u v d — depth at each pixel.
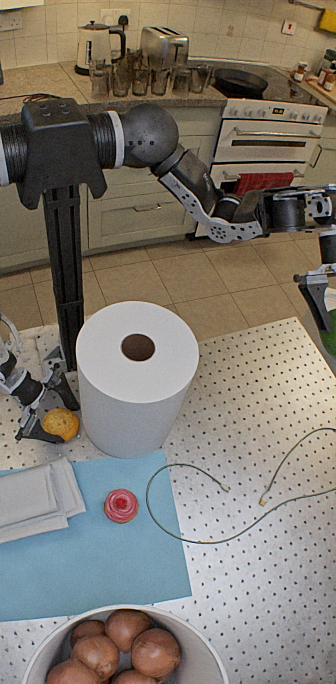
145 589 0.663
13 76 1.376
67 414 0.782
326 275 0.540
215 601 0.657
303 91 1.513
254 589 0.668
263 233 0.616
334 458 0.798
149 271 2.031
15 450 0.776
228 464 0.784
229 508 0.741
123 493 0.692
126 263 2.051
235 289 2.007
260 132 1.459
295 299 2.005
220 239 0.704
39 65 1.454
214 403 0.847
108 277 1.996
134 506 0.690
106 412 0.610
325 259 0.543
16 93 1.269
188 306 1.931
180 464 0.775
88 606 0.644
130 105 1.269
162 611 0.389
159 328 0.618
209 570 0.684
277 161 1.732
